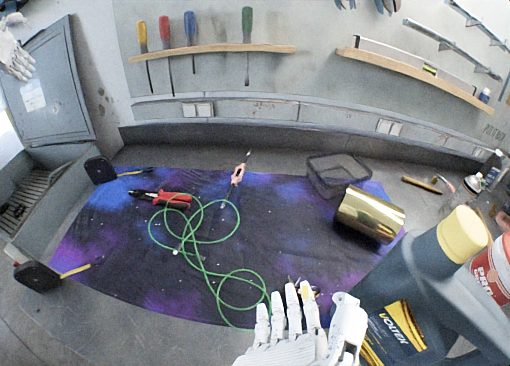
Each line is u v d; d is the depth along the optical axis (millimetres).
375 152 643
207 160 624
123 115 660
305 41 439
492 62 271
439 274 107
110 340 222
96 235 388
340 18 374
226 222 443
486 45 246
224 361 229
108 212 446
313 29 411
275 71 512
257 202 491
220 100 576
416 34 341
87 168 470
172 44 461
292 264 366
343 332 82
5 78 411
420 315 113
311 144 654
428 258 118
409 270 128
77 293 272
